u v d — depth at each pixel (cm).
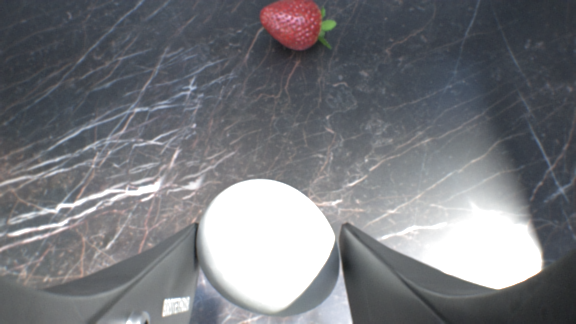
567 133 28.9
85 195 27.3
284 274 12.4
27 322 5.1
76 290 7.5
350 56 31.2
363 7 32.9
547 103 29.8
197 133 28.9
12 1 33.1
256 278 12.3
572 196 27.3
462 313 6.4
